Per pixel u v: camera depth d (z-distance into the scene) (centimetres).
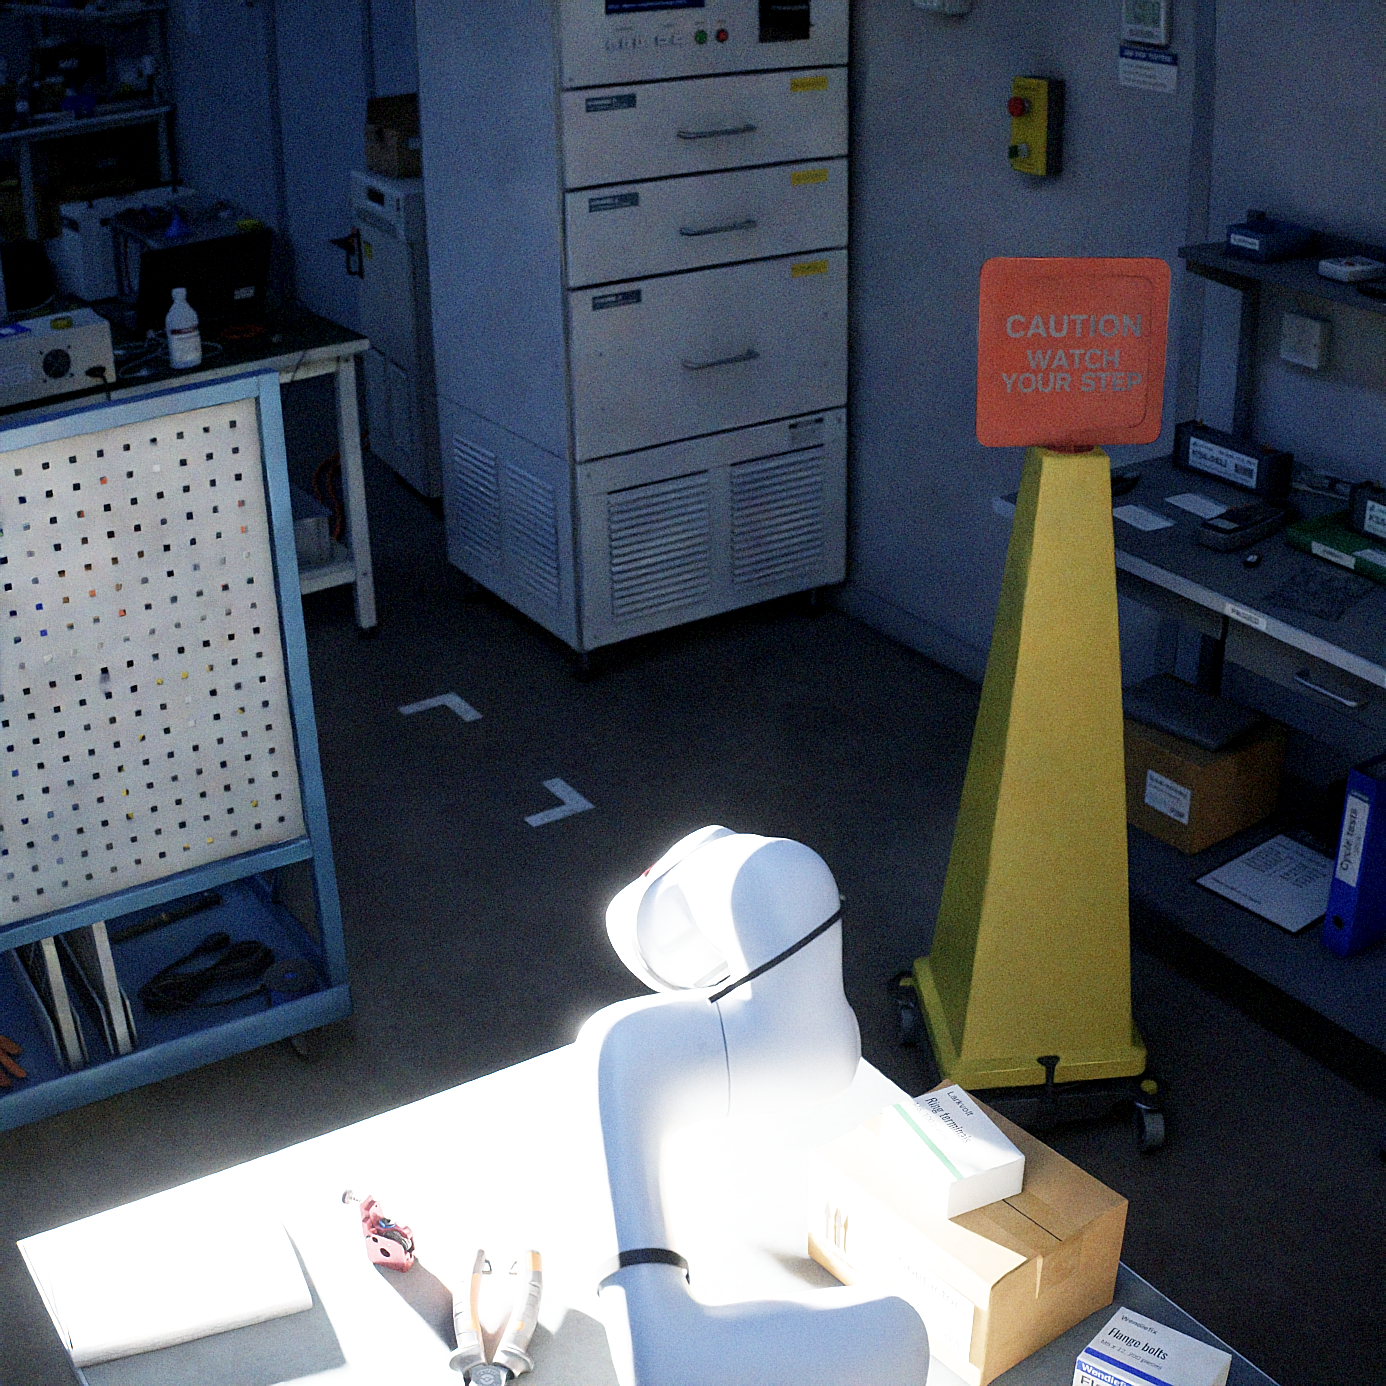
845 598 452.1
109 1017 273.4
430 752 390.2
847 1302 98.6
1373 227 290.7
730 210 389.7
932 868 344.5
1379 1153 264.0
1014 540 248.9
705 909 113.9
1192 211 324.4
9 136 769.8
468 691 416.9
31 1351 230.1
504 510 426.3
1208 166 317.9
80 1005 284.0
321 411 618.5
